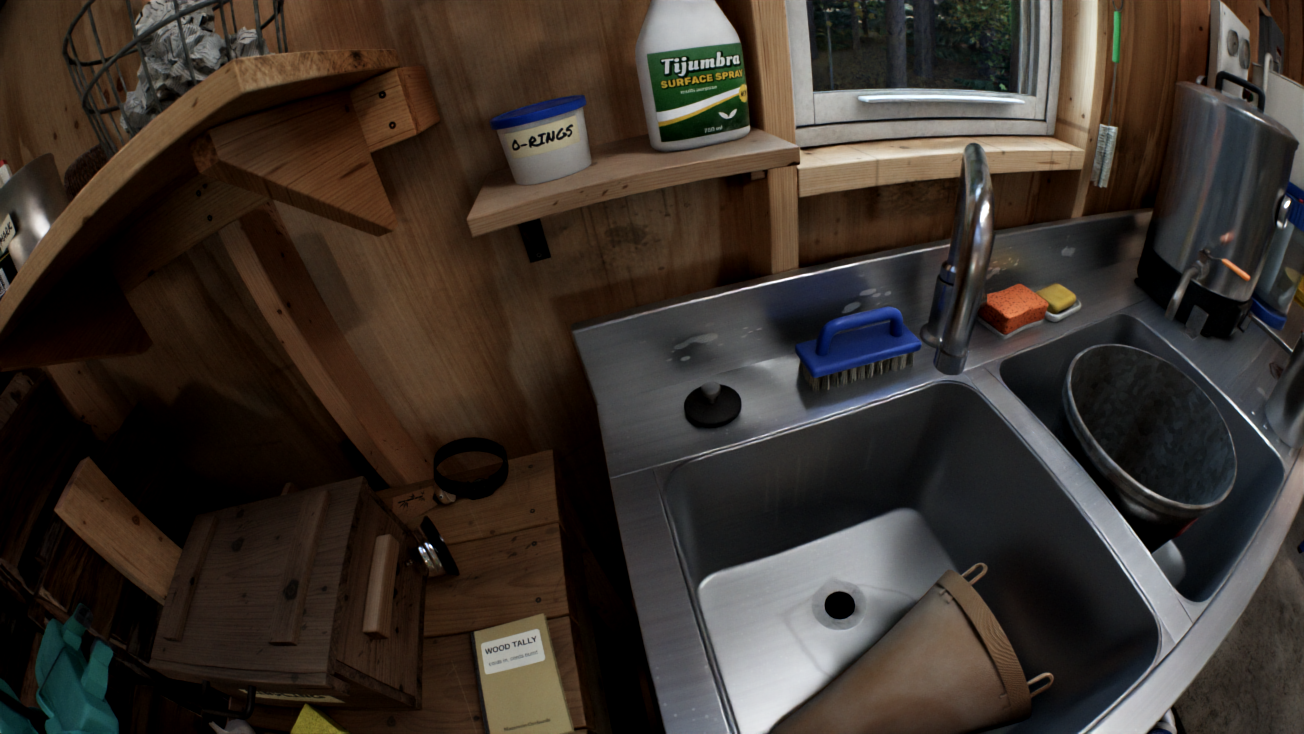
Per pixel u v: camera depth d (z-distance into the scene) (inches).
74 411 14.89
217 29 10.76
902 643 17.55
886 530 27.89
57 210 5.02
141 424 16.73
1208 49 15.44
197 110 4.73
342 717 14.49
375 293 21.71
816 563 27.17
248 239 15.00
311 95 9.86
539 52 16.82
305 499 16.43
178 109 4.51
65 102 7.33
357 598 14.50
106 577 10.59
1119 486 13.99
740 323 22.86
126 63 8.85
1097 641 12.74
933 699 14.79
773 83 16.73
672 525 17.99
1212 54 14.10
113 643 11.61
